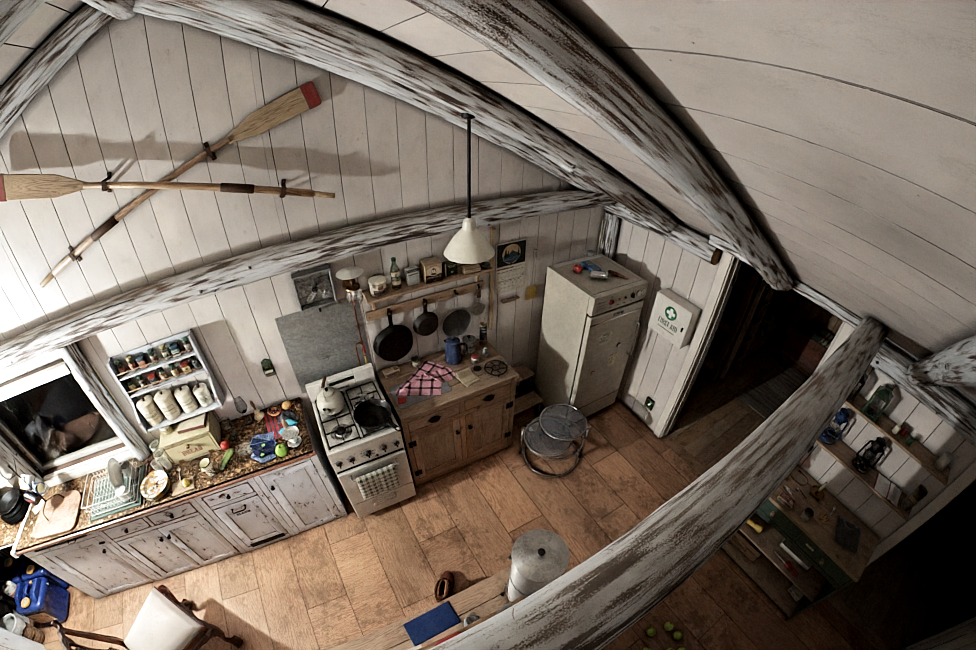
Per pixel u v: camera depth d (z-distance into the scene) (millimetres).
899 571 2228
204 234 1778
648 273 3193
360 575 2530
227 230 1844
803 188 778
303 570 2502
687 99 714
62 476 1784
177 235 1691
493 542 2812
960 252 456
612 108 735
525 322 3528
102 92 1094
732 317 4460
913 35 201
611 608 622
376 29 1119
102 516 1690
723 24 396
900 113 313
